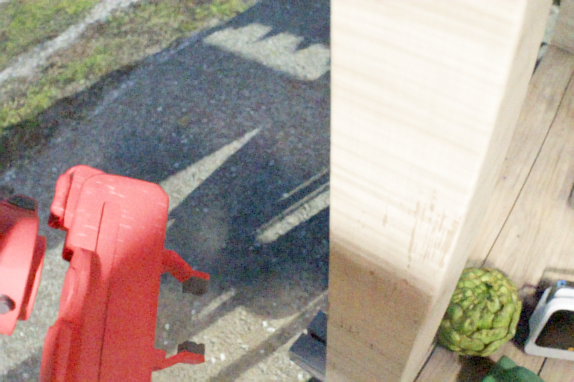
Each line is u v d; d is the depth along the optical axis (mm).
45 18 3339
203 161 2257
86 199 368
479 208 318
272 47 2827
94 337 329
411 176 273
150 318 358
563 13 1128
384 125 261
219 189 2141
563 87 1082
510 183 899
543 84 1091
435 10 198
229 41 2900
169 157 2288
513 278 767
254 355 1645
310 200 2072
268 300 1781
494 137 235
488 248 809
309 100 2493
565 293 631
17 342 1696
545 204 860
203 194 2128
